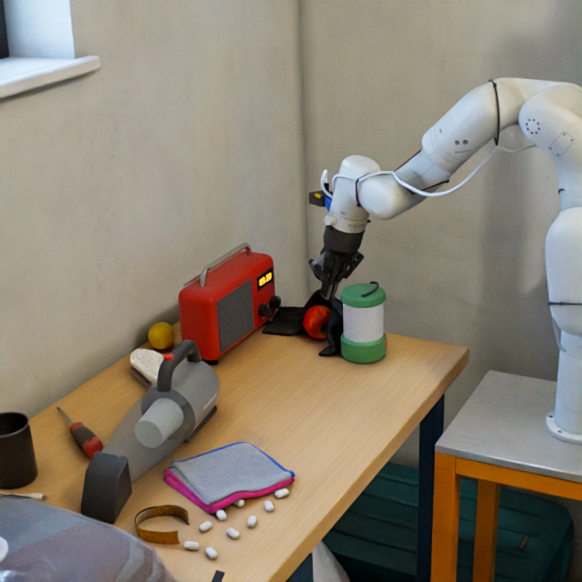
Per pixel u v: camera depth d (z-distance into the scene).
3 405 1.782
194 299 1.939
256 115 2.404
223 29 2.220
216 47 2.207
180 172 2.162
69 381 1.939
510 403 1.885
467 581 2.310
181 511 1.509
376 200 1.822
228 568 1.399
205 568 1.401
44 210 1.802
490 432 1.791
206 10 2.150
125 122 1.968
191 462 1.639
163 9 2.016
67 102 1.810
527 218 2.411
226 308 1.969
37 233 1.795
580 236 1.550
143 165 2.043
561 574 2.465
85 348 1.968
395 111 2.478
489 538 2.117
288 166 2.582
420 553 2.187
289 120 2.550
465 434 1.789
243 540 1.460
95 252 1.950
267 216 2.526
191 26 2.111
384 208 1.818
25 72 1.702
